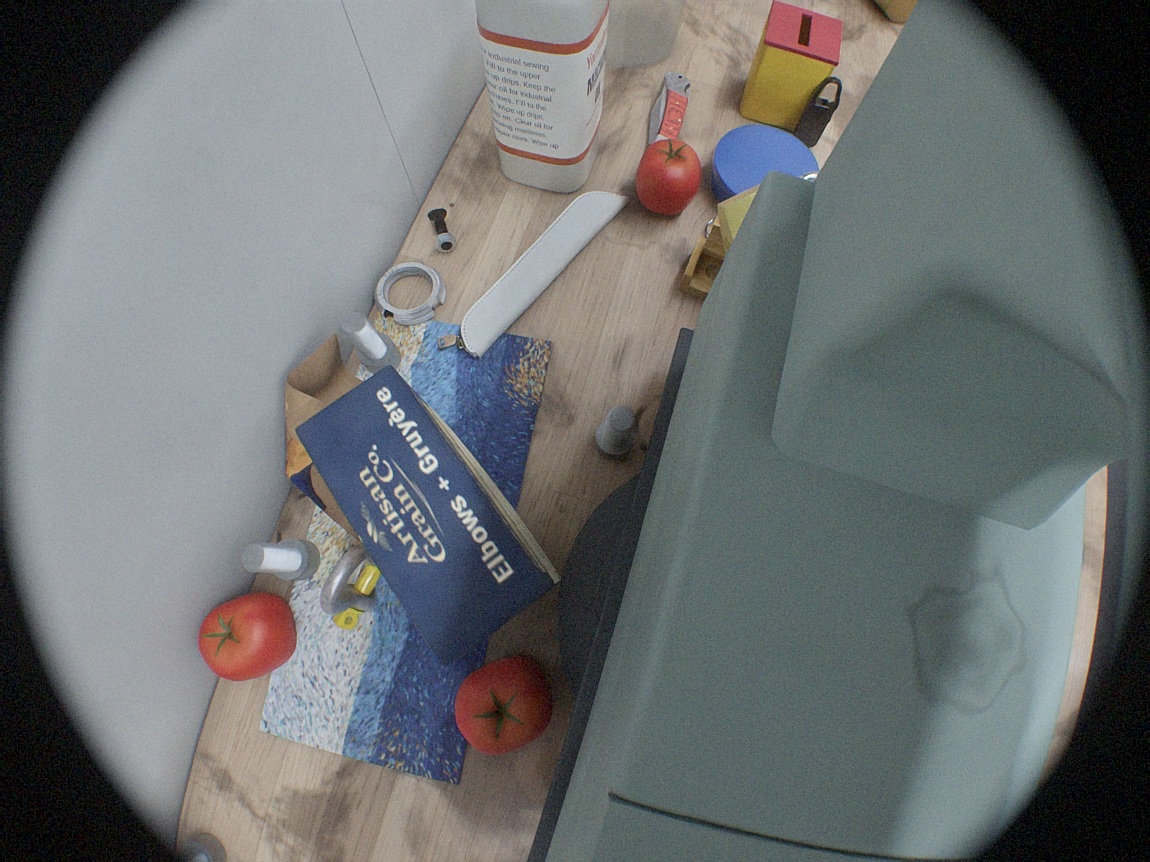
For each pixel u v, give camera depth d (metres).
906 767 0.152
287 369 0.348
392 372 0.190
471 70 0.468
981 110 0.086
